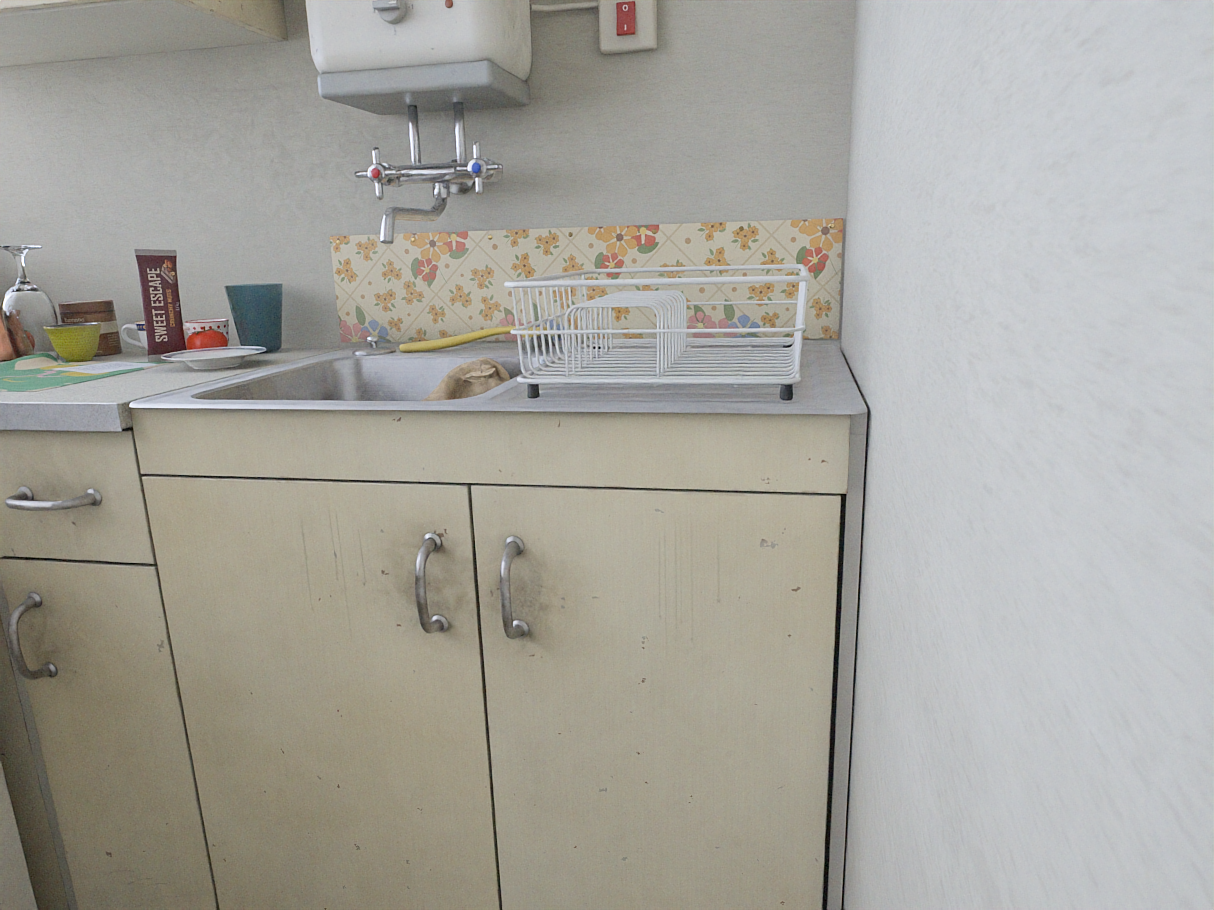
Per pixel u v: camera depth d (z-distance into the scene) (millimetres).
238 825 1092
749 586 866
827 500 827
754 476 835
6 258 1518
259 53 1329
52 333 1310
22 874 1122
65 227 1478
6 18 1140
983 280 351
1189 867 163
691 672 905
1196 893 160
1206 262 163
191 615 1020
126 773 1108
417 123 1230
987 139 350
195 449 957
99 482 996
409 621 959
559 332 878
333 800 1050
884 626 654
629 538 879
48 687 1097
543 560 906
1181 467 171
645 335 1318
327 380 1293
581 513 883
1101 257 218
